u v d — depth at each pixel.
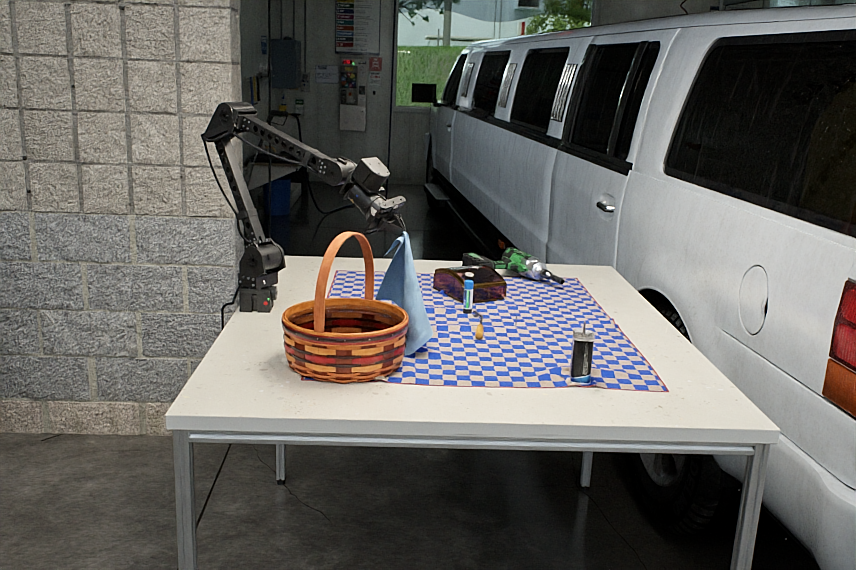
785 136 2.207
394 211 2.000
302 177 10.251
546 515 3.014
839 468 1.843
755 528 1.728
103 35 3.103
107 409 3.479
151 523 2.859
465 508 3.039
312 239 7.513
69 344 3.405
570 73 4.197
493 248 5.749
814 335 1.942
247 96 8.188
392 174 11.194
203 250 3.329
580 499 3.137
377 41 10.727
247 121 2.190
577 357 1.840
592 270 2.934
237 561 2.663
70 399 3.472
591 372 1.919
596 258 3.512
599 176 3.511
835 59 2.072
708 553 2.815
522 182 4.840
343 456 3.402
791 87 2.231
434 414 1.668
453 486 3.195
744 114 2.441
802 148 2.120
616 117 3.435
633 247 3.088
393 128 11.037
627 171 3.204
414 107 11.036
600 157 3.555
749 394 2.235
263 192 8.623
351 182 1.999
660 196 2.881
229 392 1.736
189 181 3.254
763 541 2.902
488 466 3.367
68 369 3.428
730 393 1.842
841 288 1.857
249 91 8.292
